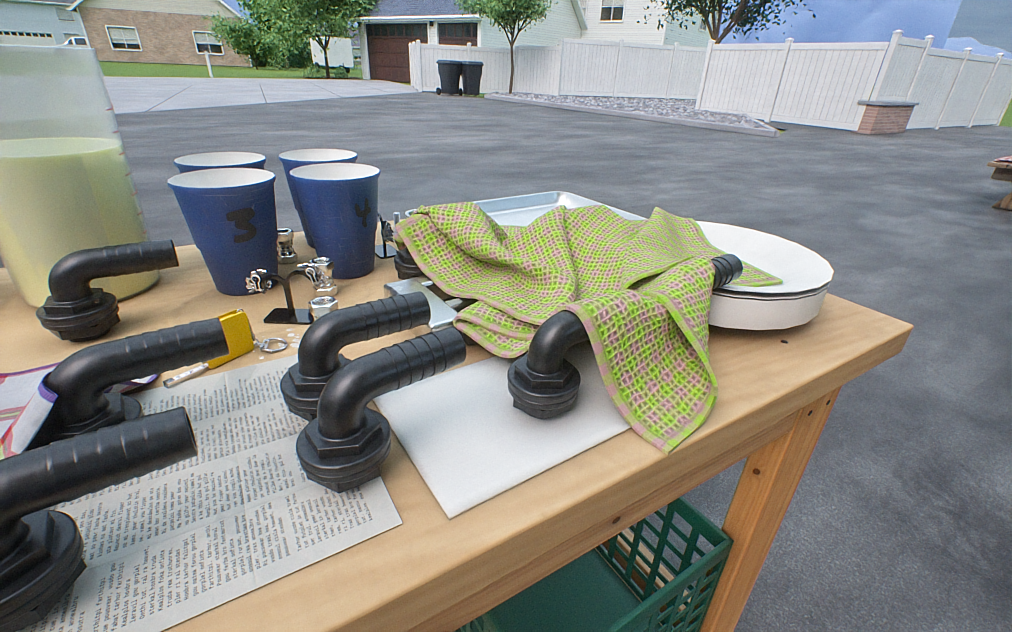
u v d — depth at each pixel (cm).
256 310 48.4
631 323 35.3
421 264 51.7
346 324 32.0
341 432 26.8
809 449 60.3
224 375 38.3
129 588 22.9
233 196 45.5
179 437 22.1
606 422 35.0
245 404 35.2
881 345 48.4
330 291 51.4
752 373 42.1
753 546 65.1
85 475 20.3
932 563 115.6
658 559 77.3
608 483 30.2
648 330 36.4
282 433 32.7
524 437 33.3
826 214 414.3
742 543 63.7
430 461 30.8
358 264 55.7
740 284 48.8
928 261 314.8
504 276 49.5
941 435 158.2
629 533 98.4
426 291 47.7
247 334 41.0
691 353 38.9
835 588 108.9
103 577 23.3
